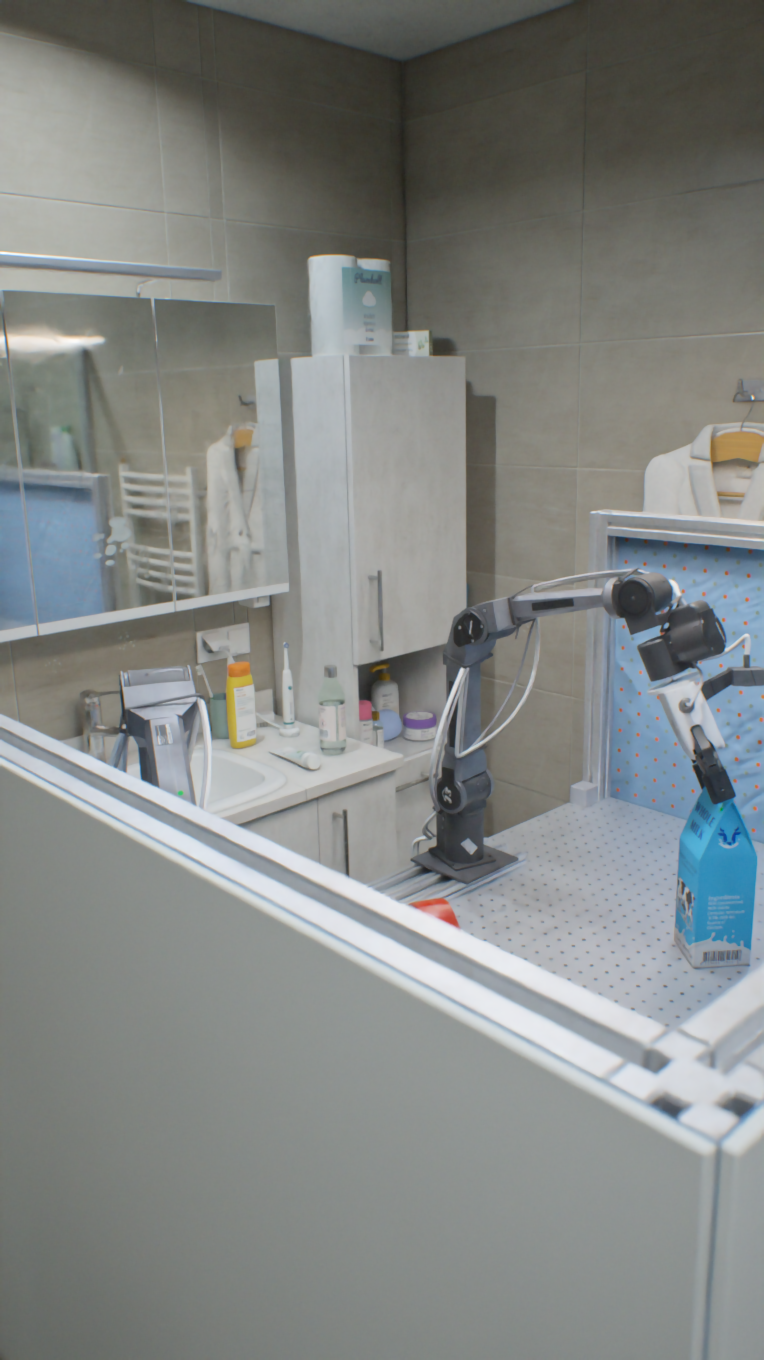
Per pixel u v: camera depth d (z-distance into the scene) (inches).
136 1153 23.22
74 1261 27.59
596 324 99.30
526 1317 14.40
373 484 99.22
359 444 97.17
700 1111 12.26
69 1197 26.94
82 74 87.08
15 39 82.96
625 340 97.51
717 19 85.70
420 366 100.86
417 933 16.54
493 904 64.28
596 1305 13.34
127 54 89.42
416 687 118.37
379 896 17.75
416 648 107.13
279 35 99.36
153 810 22.17
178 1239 22.44
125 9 88.66
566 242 99.96
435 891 64.51
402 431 100.67
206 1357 22.53
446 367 103.31
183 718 46.95
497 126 103.10
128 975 21.77
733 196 87.54
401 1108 15.61
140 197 92.42
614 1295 13.06
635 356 96.98
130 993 21.86
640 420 97.89
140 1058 22.11
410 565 104.50
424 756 110.77
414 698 118.96
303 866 18.95
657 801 77.88
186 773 44.66
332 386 96.76
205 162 96.23
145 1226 23.63
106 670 98.00
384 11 95.96
